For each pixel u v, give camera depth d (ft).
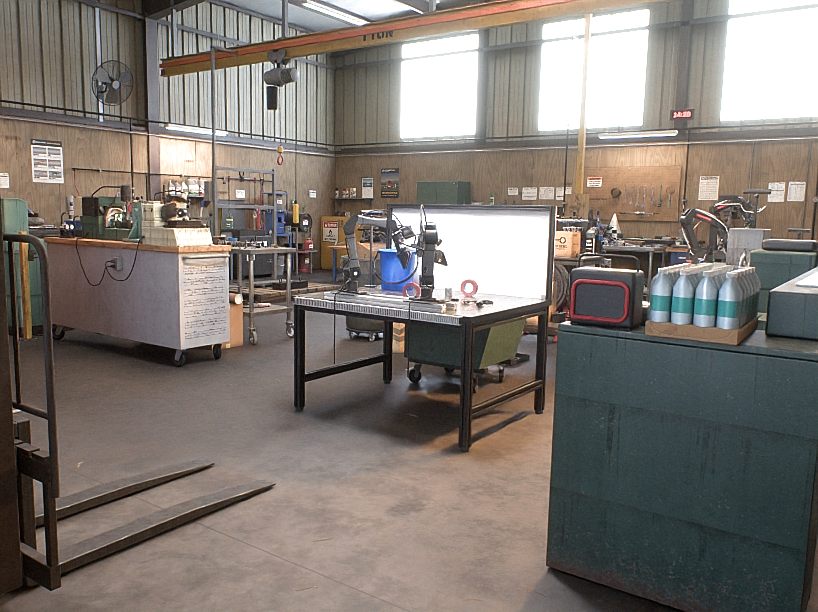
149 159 37.327
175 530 8.958
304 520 9.325
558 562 8.066
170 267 17.692
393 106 46.976
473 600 7.483
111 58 35.853
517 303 13.625
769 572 6.770
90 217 20.460
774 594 6.764
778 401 6.578
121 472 10.871
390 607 7.318
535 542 8.837
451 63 44.094
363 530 9.069
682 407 7.090
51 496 6.725
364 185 48.194
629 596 7.626
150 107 37.078
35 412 6.745
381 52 47.087
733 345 6.757
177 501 9.843
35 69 32.821
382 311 12.695
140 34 37.048
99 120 34.943
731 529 6.934
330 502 9.917
